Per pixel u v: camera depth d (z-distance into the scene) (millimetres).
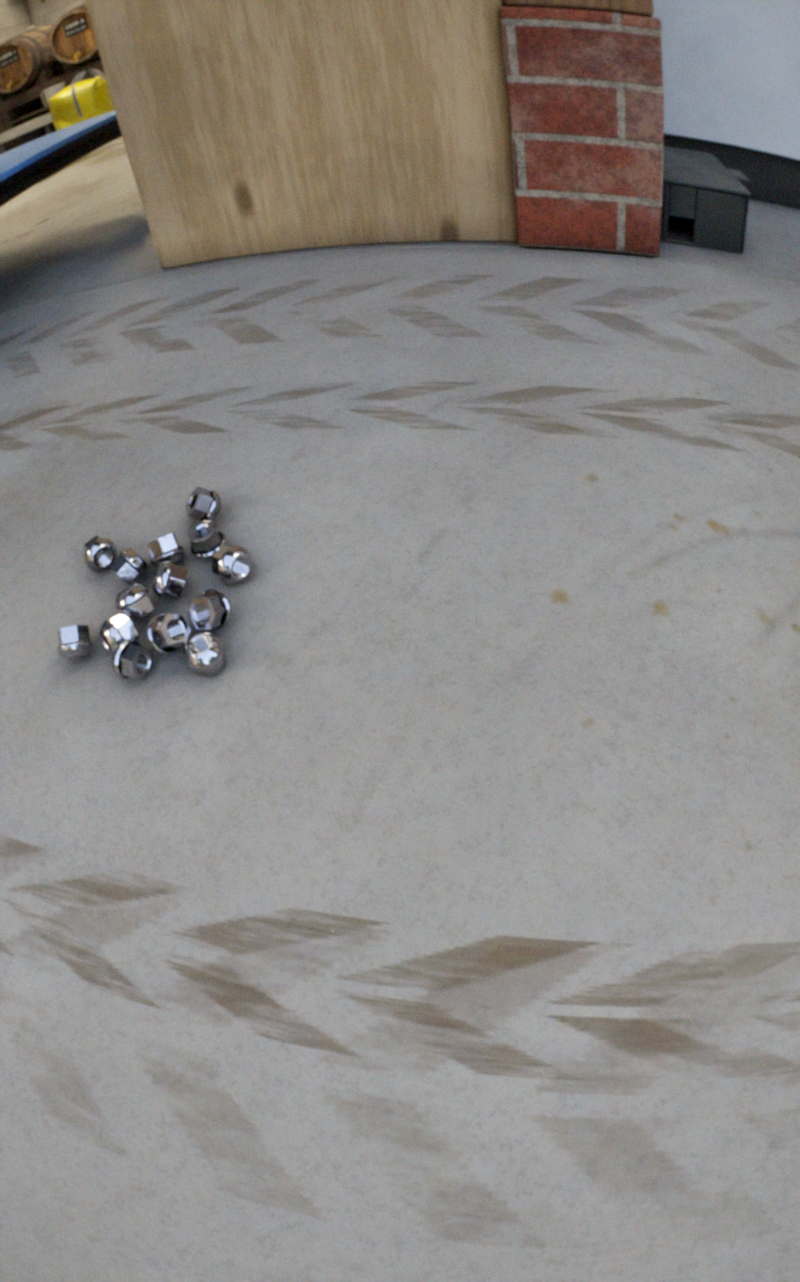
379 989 287
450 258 707
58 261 970
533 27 472
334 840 333
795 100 650
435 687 378
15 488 549
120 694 400
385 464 491
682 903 290
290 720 376
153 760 370
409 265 705
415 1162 235
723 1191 201
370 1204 224
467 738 357
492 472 474
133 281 811
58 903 323
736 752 331
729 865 297
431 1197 224
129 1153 241
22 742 387
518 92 546
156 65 553
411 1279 198
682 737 341
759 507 429
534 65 513
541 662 379
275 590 432
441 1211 219
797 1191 190
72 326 753
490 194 676
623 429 489
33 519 516
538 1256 199
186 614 430
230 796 353
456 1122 245
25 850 343
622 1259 190
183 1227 217
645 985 270
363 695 380
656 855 306
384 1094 256
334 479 488
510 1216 214
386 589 422
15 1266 191
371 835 332
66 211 1251
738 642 369
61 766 374
